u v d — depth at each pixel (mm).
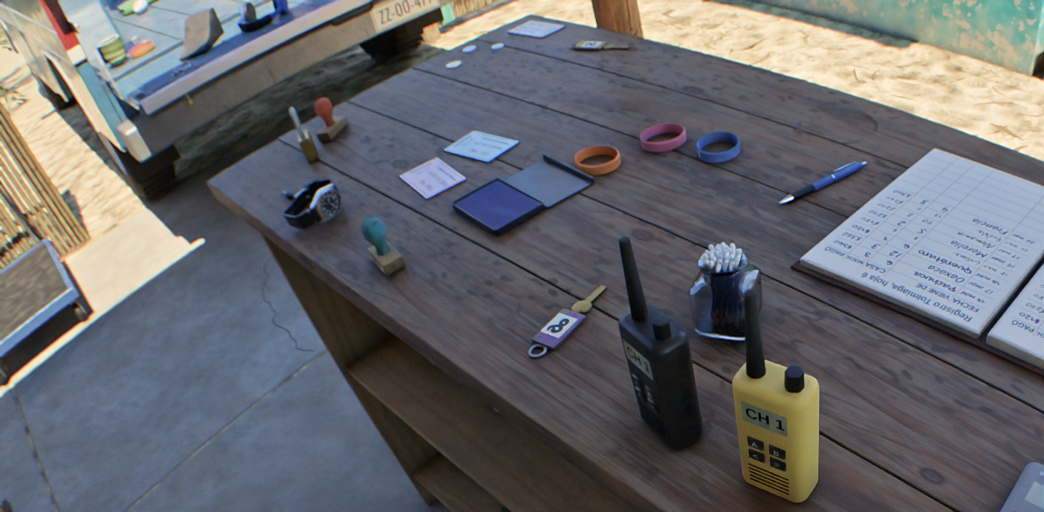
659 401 580
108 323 2222
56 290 2105
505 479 1169
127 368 2062
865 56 3160
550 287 759
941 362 685
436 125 1010
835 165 892
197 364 2049
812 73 3041
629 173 891
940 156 884
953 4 3008
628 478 611
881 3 3214
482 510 1552
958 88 2967
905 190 836
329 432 1855
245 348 2079
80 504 1728
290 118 3099
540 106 1027
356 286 779
